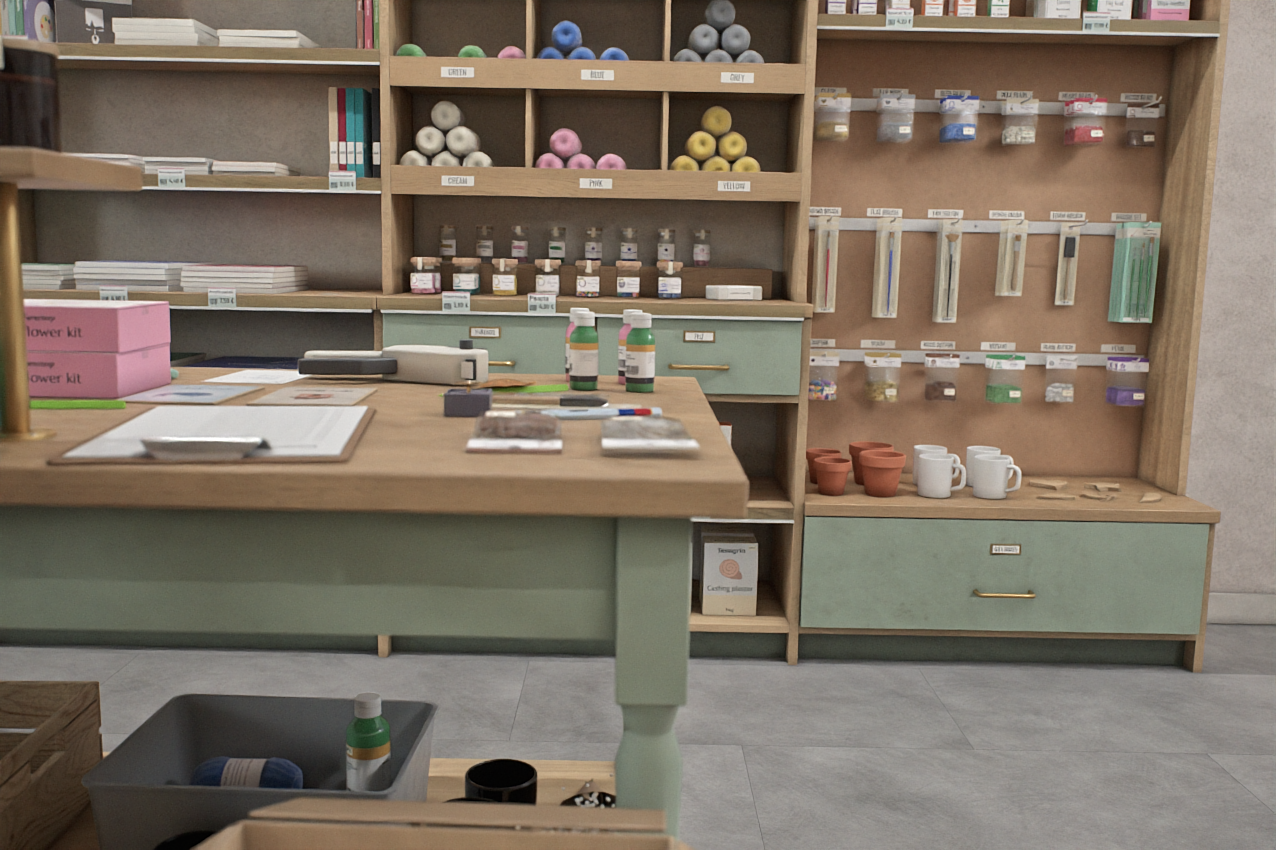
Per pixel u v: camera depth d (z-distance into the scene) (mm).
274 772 1473
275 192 3043
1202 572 2770
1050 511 2746
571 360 1456
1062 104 3003
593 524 969
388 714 1538
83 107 3011
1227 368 3117
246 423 1106
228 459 926
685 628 962
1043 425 3132
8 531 970
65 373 1292
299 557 973
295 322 3093
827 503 2747
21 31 2739
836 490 2830
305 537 971
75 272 2699
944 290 3007
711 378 2702
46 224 3055
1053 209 3048
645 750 986
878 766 2271
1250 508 3173
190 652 2831
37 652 2811
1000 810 2100
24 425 1028
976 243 3061
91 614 981
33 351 1293
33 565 975
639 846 800
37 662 2744
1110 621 2787
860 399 3122
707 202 3046
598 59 2993
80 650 2830
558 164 2796
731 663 2827
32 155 902
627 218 3052
